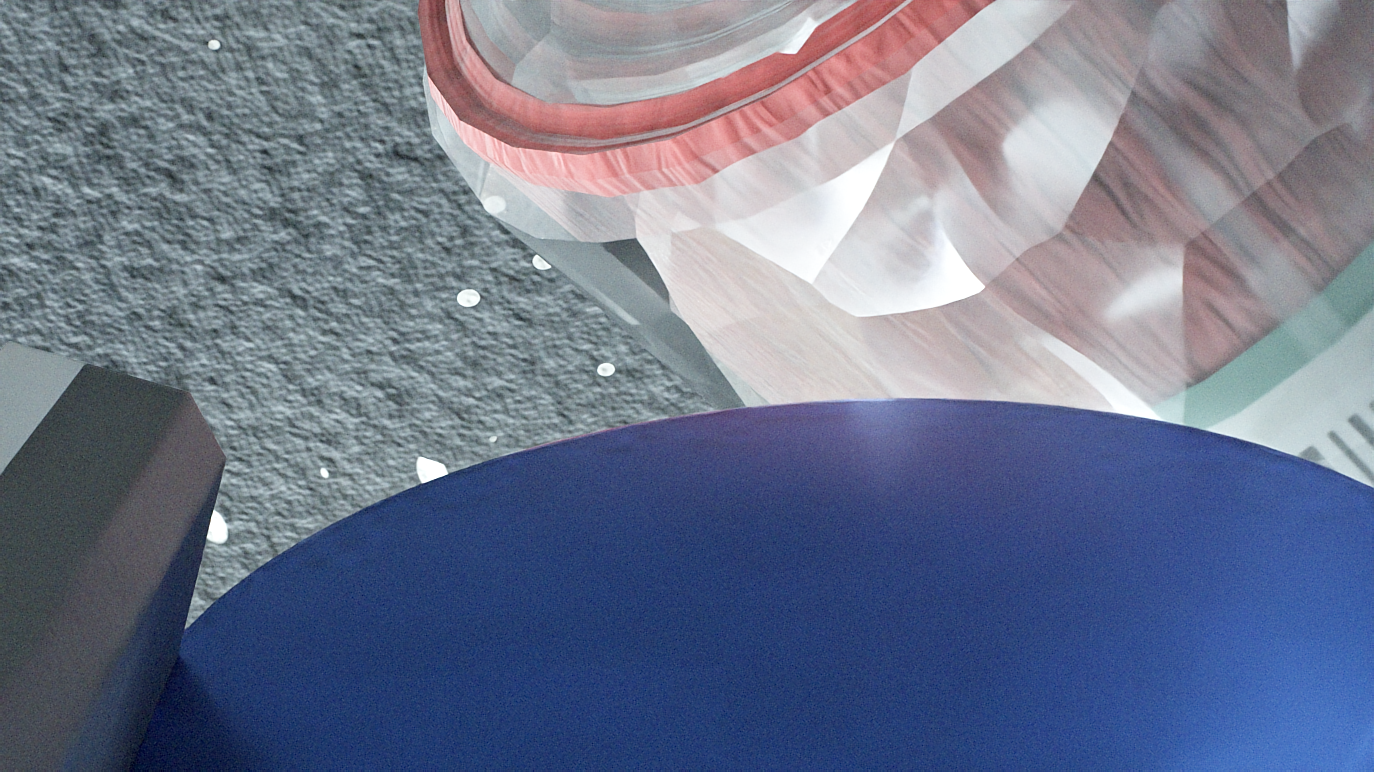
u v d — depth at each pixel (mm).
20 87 234
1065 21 158
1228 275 169
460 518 132
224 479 263
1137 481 129
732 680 117
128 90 235
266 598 127
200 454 117
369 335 253
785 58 162
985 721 112
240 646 123
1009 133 161
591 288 251
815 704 114
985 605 120
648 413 260
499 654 121
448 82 184
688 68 168
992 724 112
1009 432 134
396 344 254
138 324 251
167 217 244
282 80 235
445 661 120
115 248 246
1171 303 170
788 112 161
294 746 116
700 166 165
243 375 255
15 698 89
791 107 160
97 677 96
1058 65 159
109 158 239
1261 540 123
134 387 118
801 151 162
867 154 162
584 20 178
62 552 100
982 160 162
